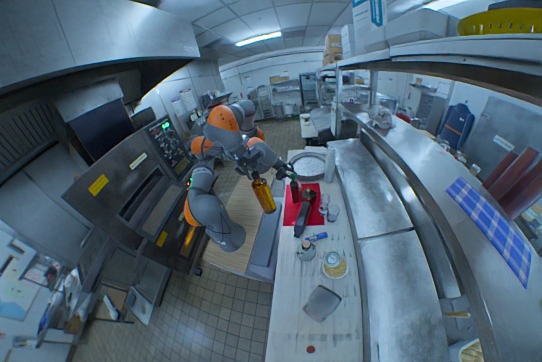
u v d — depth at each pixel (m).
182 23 0.596
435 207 0.245
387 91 4.069
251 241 0.857
